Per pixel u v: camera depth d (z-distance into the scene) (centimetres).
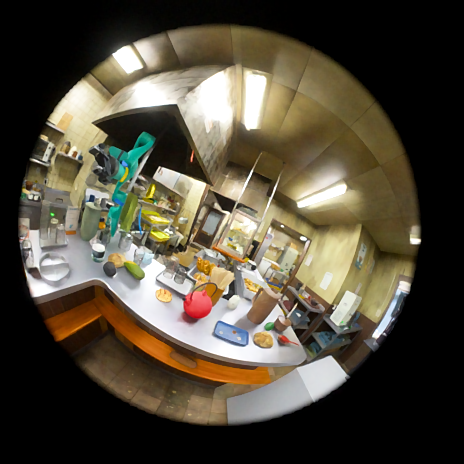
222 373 33.5
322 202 150.1
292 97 42.8
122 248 62.1
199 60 29.6
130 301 34.0
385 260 72.1
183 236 384.0
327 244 185.1
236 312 60.7
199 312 41.4
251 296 81.5
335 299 108.2
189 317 43.4
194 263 147.2
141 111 37.7
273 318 64.0
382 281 61.5
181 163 149.8
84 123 49.1
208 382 40.0
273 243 546.0
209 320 46.6
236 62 28.7
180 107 34.7
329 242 181.0
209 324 43.8
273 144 106.6
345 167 66.6
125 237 62.6
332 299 111.1
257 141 114.8
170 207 286.4
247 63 27.6
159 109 36.0
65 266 19.0
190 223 362.0
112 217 62.6
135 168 60.7
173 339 29.4
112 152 27.2
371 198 60.9
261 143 114.9
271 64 22.2
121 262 48.6
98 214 47.5
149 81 36.5
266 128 89.2
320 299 134.6
